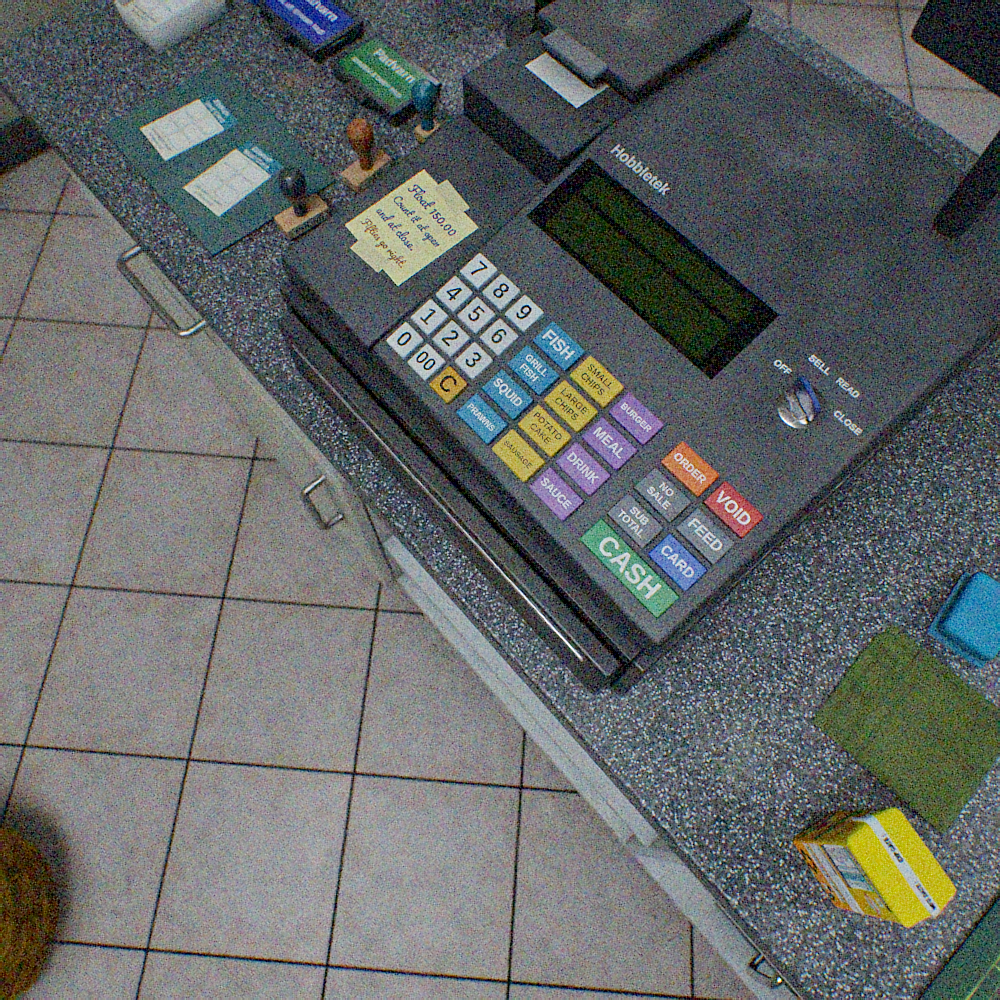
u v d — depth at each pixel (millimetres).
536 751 1435
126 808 1394
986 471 688
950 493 680
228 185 799
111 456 1654
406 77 838
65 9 1780
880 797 586
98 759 1425
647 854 1034
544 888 1350
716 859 570
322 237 593
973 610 613
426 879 1354
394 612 1532
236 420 1688
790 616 638
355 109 845
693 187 543
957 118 2033
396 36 888
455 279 555
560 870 1361
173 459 1652
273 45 881
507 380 532
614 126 564
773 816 581
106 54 874
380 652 1501
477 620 638
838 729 602
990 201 540
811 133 562
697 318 521
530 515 515
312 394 713
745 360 510
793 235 527
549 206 559
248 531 1592
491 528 563
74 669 1486
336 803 1399
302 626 1519
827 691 615
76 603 1534
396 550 1137
